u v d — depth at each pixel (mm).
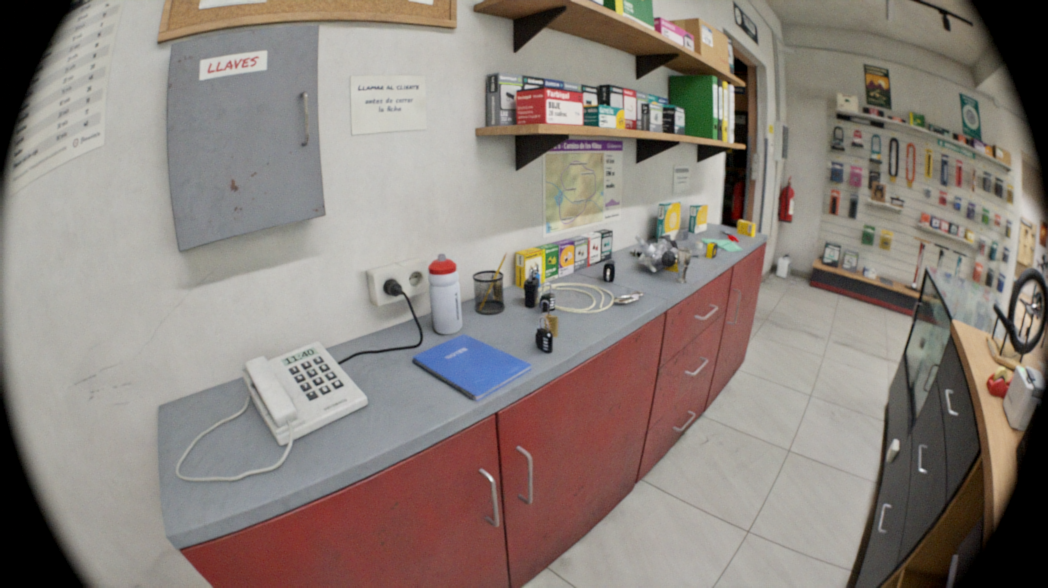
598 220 1525
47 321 345
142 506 545
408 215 982
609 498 1275
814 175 3613
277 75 599
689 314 1318
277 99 616
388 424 650
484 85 1030
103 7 248
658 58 1393
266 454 543
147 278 560
